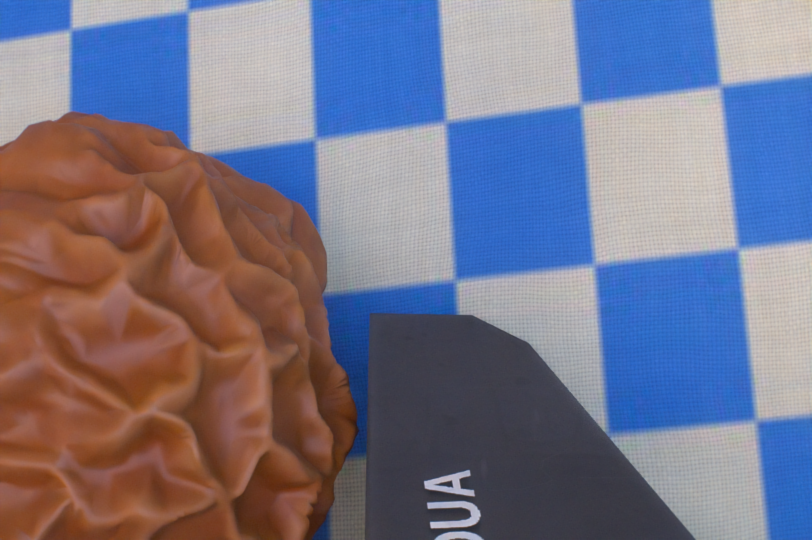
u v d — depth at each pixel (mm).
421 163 127
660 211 122
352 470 122
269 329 89
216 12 135
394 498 81
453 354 99
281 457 85
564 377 120
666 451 117
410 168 127
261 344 84
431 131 128
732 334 118
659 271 121
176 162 92
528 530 79
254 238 94
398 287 125
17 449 78
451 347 100
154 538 80
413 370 96
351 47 131
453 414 91
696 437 117
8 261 81
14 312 79
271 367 84
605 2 127
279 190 130
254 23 134
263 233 96
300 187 129
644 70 125
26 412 79
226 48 134
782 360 117
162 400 78
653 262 121
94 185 86
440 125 128
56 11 139
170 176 88
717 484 116
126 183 86
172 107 134
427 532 78
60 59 138
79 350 79
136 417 77
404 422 90
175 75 134
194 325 84
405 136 128
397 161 128
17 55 139
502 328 122
